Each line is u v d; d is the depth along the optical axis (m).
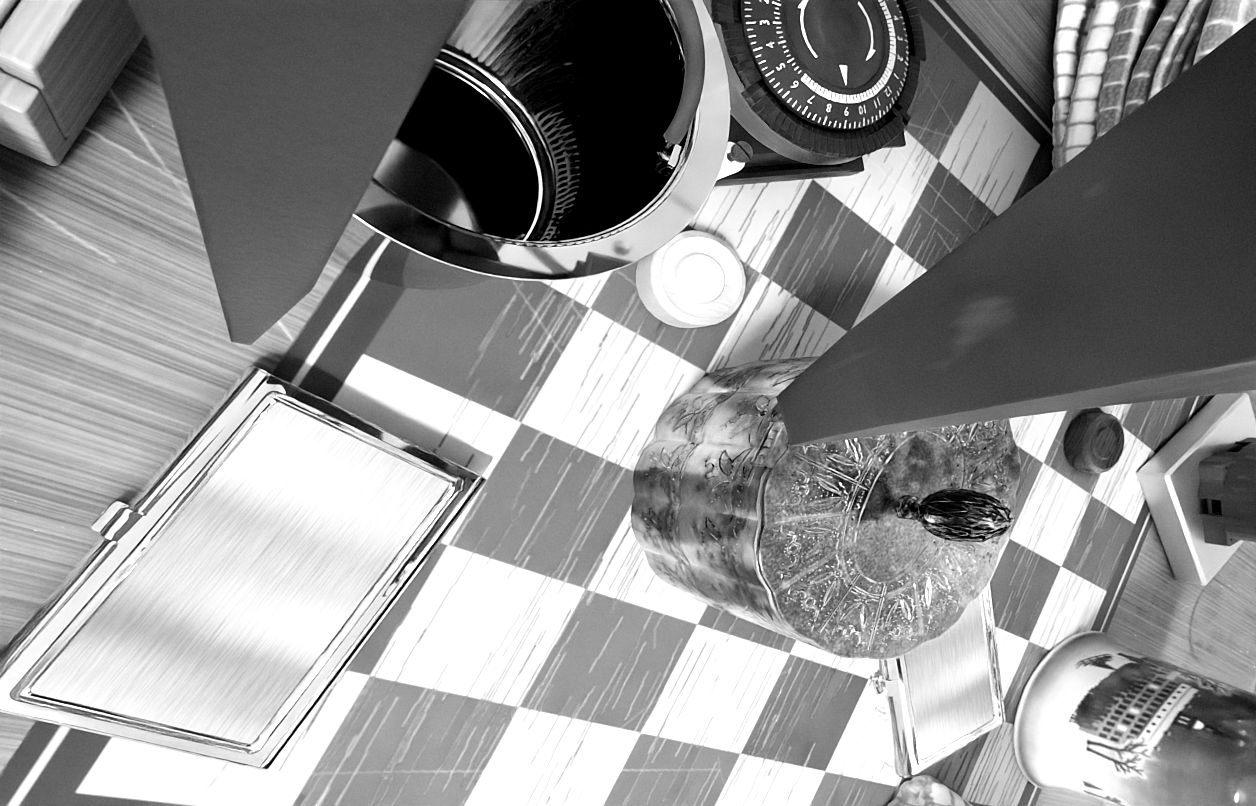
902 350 0.103
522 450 0.207
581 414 0.215
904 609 0.202
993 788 0.337
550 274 0.132
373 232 0.142
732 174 0.207
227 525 0.163
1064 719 0.326
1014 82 0.295
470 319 0.196
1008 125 0.295
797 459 0.177
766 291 0.244
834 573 0.187
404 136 0.182
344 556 0.176
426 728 0.201
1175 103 0.088
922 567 0.204
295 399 0.168
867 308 0.267
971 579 0.215
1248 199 0.081
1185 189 0.085
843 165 0.230
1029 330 0.093
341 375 0.181
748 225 0.237
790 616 0.181
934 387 0.099
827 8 0.184
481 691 0.208
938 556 0.207
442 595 0.199
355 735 0.191
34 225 0.150
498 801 0.214
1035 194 0.096
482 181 0.193
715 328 0.235
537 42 0.167
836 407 0.108
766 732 0.263
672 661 0.239
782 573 0.178
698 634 0.244
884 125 0.202
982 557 0.217
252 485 0.165
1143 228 0.087
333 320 0.179
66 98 0.135
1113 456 0.342
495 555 0.206
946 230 0.284
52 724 0.159
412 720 0.199
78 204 0.153
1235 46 0.086
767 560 0.175
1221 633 0.437
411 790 0.200
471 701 0.206
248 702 0.169
